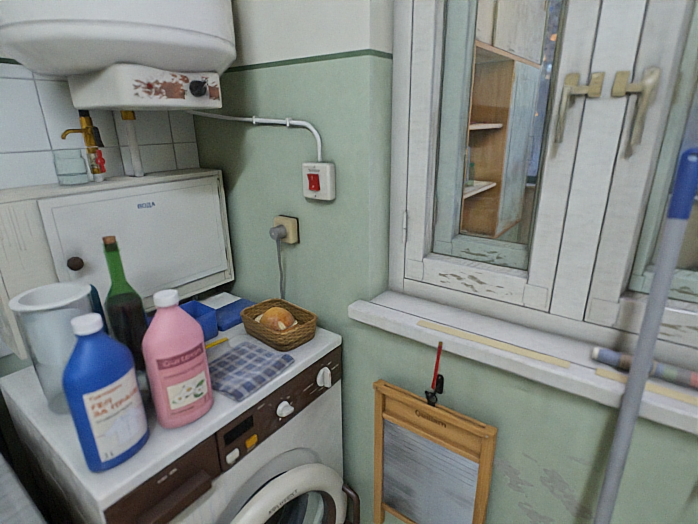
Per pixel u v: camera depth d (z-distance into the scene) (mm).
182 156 1205
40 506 1078
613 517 769
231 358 934
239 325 1096
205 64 788
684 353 703
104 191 918
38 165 928
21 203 806
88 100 759
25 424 814
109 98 723
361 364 1068
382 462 1053
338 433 1131
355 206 934
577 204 738
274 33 936
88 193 895
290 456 983
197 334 716
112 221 941
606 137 684
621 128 674
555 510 840
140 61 702
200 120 1191
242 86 1047
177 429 728
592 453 759
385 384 979
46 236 851
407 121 894
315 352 964
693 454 658
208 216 1146
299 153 992
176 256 1090
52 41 647
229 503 841
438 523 1000
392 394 944
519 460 858
